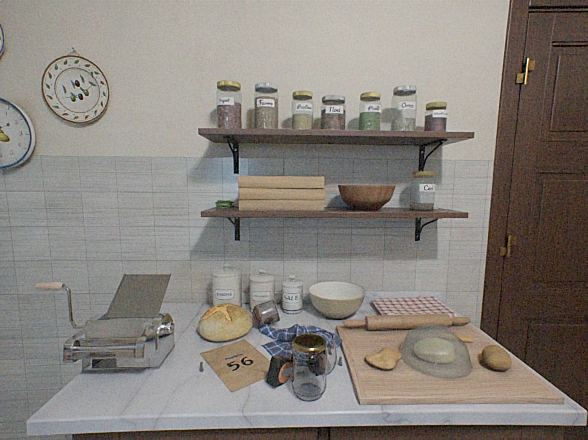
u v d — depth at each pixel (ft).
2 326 4.633
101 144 4.348
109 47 4.193
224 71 4.278
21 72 4.201
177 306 4.486
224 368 2.988
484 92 4.427
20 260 4.518
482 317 4.823
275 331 3.594
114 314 3.167
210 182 4.464
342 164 4.492
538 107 4.479
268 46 4.255
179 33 4.198
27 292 4.581
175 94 4.296
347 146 4.462
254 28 4.220
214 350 3.308
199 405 2.495
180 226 4.530
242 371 2.943
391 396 2.518
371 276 4.720
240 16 4.195
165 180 4.440
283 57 4.280
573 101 4.501
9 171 4.356
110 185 4.424
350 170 4.507
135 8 4.143
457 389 2.612
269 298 4.210
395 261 4.702
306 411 2.439
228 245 4.589
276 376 2.674
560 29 4.355
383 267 4.708
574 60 4.429
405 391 2.580
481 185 4.597
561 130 4.552
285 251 4.628
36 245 4.498
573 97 4.494
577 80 4.465
